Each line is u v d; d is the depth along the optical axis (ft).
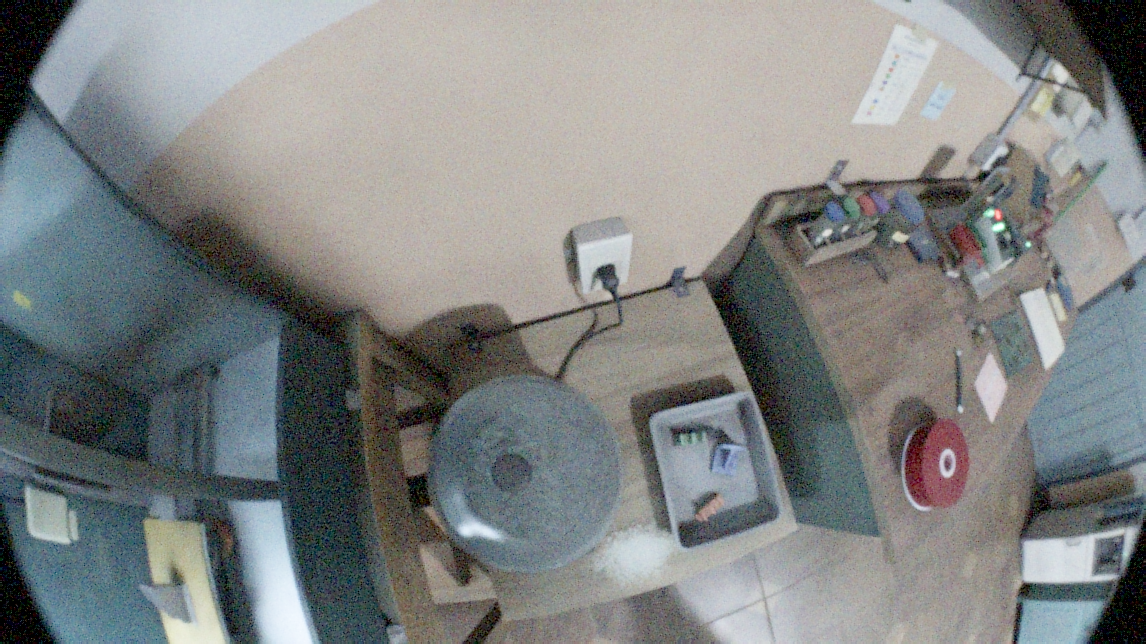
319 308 1.345
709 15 0.634
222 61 0.360
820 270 1.426
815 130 1.082
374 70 0.595
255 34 0.359
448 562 2.174
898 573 2.552
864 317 1.316
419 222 1.121
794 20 0.626
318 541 0.765
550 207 1.249
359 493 1.078
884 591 2.508
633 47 0.719
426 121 0.784
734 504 1.536
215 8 0.237
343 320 1.365
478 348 1.968
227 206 0.709
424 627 1.077
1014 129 0.876
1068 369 1.705
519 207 1.205
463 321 1.855
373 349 1.488
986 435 0.979
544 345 1.953
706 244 1.771
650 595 2.988
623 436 1.732
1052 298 1.155
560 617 2.959
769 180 1.359
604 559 1.500
